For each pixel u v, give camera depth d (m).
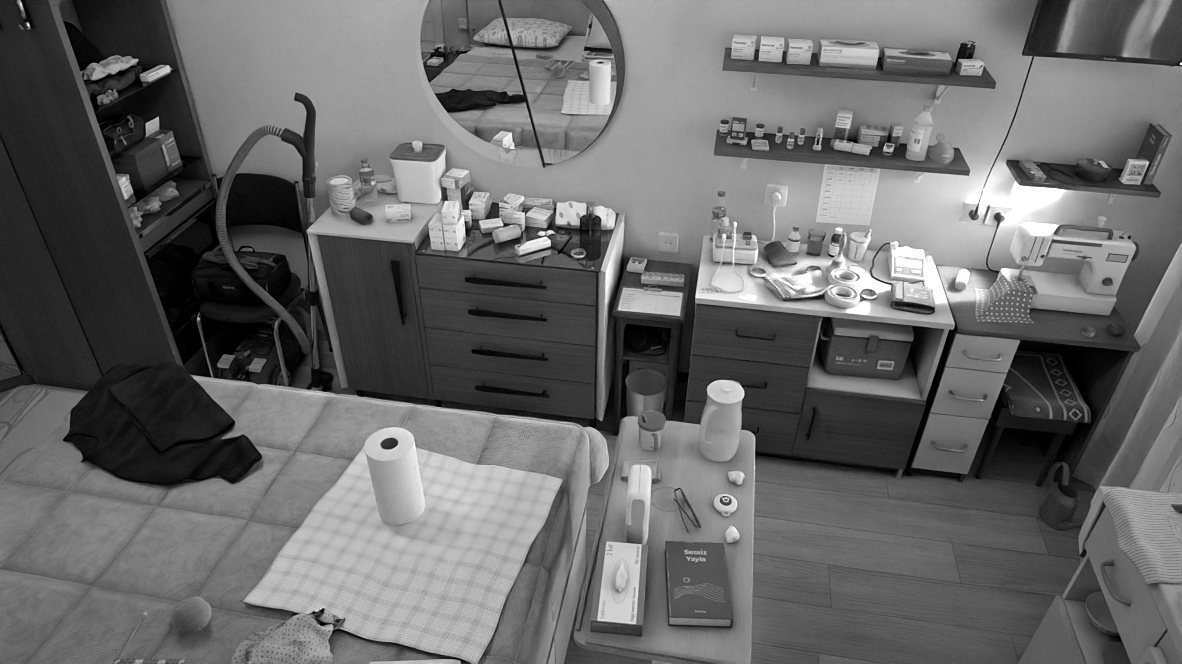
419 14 3.055
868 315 2.869
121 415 2.421
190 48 3.303
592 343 3.184
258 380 3.590
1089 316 2.946
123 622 1.862
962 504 3.206
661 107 3.096
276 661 1.726
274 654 1.731
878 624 2.751
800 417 3.199
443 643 1.817
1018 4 2.672
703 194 3.272
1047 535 3.076
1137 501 2.056
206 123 3.494
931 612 2.791
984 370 2.962
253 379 3.588
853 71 2.704
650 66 3.014
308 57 3.235
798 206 3.228
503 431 2.414
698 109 3.075
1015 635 2.716
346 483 2.221
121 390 2.512
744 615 1.822
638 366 3.626
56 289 3.373
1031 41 2.625
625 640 1.767
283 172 3.568
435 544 2.053
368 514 2.132
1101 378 3.009
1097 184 2.797
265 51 3.253
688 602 1.810
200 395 2.481
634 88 3.073
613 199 3.357
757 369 3.102
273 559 2.015
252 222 3.666
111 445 2.321
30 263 3.314
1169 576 1.860
